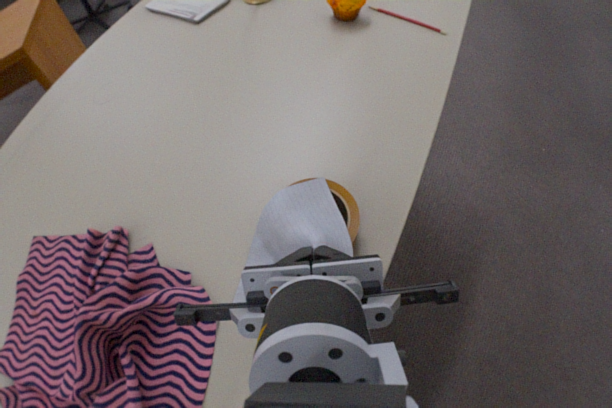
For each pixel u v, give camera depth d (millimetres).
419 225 1196
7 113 1702
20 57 720
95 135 513
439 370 976
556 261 1092
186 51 589
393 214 416
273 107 505
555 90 1471
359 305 165
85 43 1924
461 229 1178
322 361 124
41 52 810
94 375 302
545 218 1171
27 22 763
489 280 1088
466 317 1041
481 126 1378
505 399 910
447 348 1004
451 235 1171
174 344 358
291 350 123
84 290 378
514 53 1602
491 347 990
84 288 378
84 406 328
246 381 341
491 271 1101
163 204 443
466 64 1560
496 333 1008
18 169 500
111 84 570
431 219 1203
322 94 511
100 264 374
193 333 365
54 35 920
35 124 548
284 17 615
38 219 449
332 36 577
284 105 505
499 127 1372
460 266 1119
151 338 363
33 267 407
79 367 289
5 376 343
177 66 571
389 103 496
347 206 371
